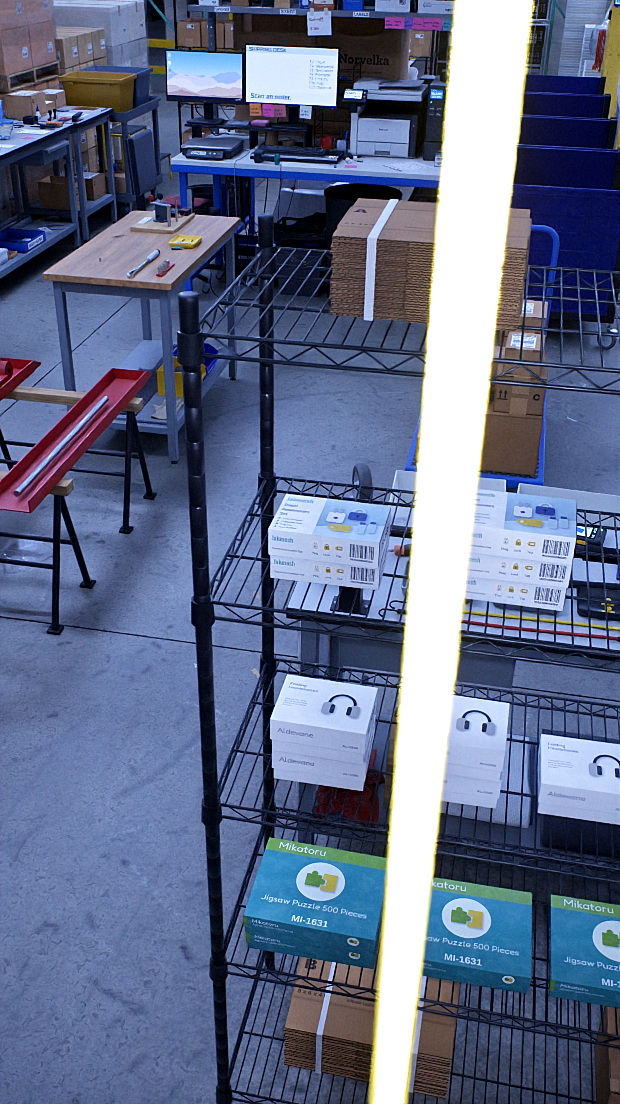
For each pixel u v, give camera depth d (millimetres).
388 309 1408
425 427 165
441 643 183
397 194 6917
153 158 7284
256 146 7058
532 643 1507
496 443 4573
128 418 4409
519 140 8283
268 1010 2412
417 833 207
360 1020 2243
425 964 1985
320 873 2087
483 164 141
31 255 7472
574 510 1559
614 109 10769
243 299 7253
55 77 8926
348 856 2125
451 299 151
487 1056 2325
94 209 8468
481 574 1562
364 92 6627
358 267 1386
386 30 6952
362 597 2467
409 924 221
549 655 2417
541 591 1566
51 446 3990
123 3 10313
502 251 1336
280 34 7093
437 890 2120
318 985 2314
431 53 9626
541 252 6318
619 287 6312
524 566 1542
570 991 1954
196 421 1421
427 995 2297
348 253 1377
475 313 152
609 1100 2100
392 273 1377
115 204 8883
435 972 1992
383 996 237
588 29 12431
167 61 6860
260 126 6883
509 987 1978
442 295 152
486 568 1556
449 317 153
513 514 1546
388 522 1640
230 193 6774
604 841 2765
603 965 1976
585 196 6095
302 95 6785
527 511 1554
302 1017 2247
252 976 2034
